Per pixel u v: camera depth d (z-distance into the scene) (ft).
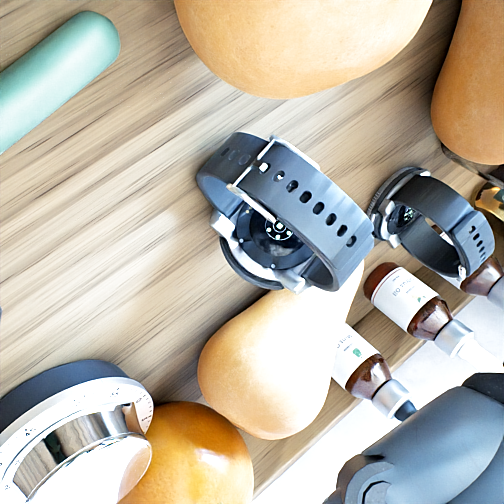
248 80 0.444
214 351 0.862
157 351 0.875
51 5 0.458
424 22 0.805
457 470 0.484
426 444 0.503
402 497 0.493
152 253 0.726
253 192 0.559
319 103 0.762
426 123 0.991
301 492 1.200
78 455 0.664
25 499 0.660
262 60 0.415
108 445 0.685
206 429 0.885
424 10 0.436
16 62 0.455
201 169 0.631
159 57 0.554
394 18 0.400
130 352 0.829
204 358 0.877
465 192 1.320
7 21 0.444
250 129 0.704
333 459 1.228
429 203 0.932
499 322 1.345
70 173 0.569
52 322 0.684
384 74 0.819
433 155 1.088
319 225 0.555
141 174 0.632
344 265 0.575
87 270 0.668
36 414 0.664
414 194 0.957
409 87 0.884
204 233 0.771
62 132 0.535
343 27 0.388
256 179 0.566
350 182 0.944
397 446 0.518
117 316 0.758
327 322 0.889
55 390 0.695
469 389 0.532
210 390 0.854
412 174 1.016
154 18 0.525
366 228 0.577
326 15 0.382
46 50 0.449
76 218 0.610
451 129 0.853
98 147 0.572
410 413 1.081
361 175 0.954
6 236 0.565
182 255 0.769
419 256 1.115
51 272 0.633
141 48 0.535
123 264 0.703
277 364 0.823
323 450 1.243
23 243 0.584
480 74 0.788
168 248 0.741
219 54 0.433
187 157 0.662
